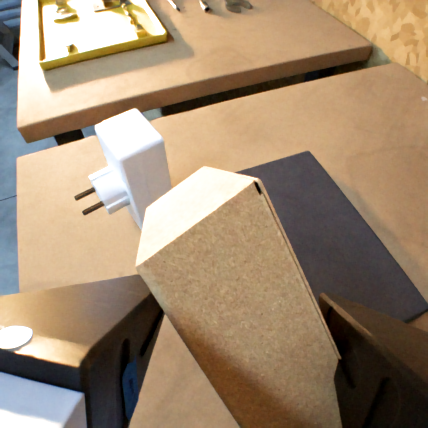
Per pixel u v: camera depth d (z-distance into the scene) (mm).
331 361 70
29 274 276
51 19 588
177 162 352
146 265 59
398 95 421
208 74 455
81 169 350
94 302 58
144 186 250
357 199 317
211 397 218
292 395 70
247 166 346
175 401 217
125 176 230
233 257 61
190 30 541
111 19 573
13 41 2362
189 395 219
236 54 488
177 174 342
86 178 341
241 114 399
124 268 278
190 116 399
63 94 437
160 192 268
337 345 74
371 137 371
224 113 401
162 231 70
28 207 320
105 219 309
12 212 1433
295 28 540
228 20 562
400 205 311
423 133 375
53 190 333
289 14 575
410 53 454
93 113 424
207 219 59
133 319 55
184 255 59
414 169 340
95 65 480
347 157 352
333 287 251
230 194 61
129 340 54
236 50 495
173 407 214
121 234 299
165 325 248
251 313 64
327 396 72
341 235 279
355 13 526
